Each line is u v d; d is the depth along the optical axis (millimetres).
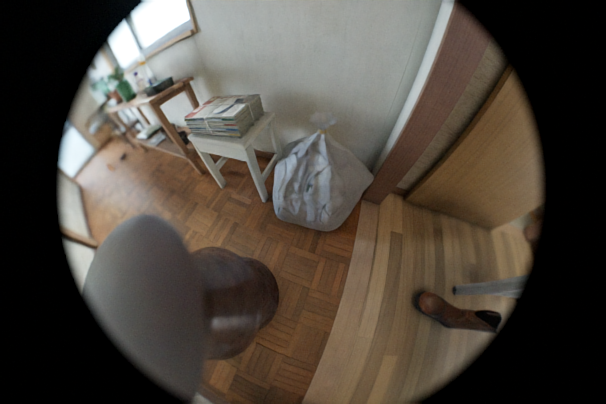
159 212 729
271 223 707
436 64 214
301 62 432
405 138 411
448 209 648
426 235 638
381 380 284
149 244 156
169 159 1025
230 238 659
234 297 257
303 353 383
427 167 569
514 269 396
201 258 291
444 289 466
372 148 627
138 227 170
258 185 649
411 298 473
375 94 436
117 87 452
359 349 379
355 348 383
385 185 621
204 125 473
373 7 223
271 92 572
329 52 376
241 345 228
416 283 508
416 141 400
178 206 758
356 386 284
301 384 304
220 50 447
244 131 498
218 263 302
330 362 357
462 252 553
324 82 469
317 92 511
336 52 369
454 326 306
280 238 663
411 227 671
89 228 590
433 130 345
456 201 578
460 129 370
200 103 744
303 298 513
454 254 556
